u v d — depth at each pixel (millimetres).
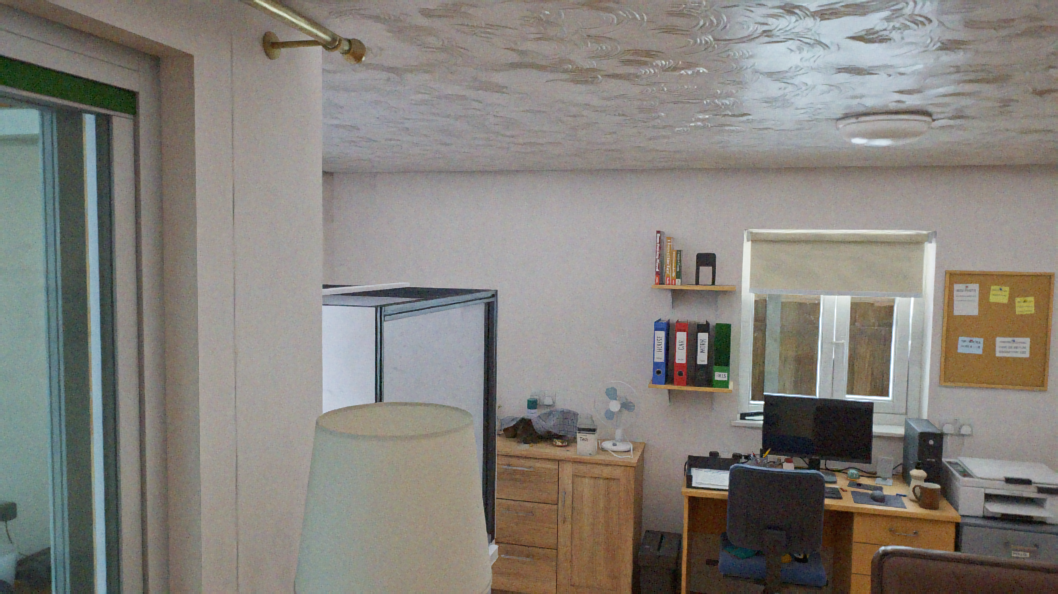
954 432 3697
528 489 3864
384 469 1108
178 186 1173
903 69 1776
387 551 1101
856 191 3749
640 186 4023
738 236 3909
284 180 1393
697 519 3974
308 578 1146
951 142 2886
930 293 3745
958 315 3657
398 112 2436
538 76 1907
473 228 4281
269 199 1350
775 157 3406
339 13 1413
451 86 2037
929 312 3752
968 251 3637
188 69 1155
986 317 3626
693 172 3947
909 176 3683
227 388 1255
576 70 1827
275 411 1391
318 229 1513
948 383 3682
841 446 3628
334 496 1124
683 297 4002
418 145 3220
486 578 1216
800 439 3685
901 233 3734
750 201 3883
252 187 1302
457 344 2897
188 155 1165
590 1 1326
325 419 1265
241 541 1306
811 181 3801
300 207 1448
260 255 1330
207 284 1198
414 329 2944
